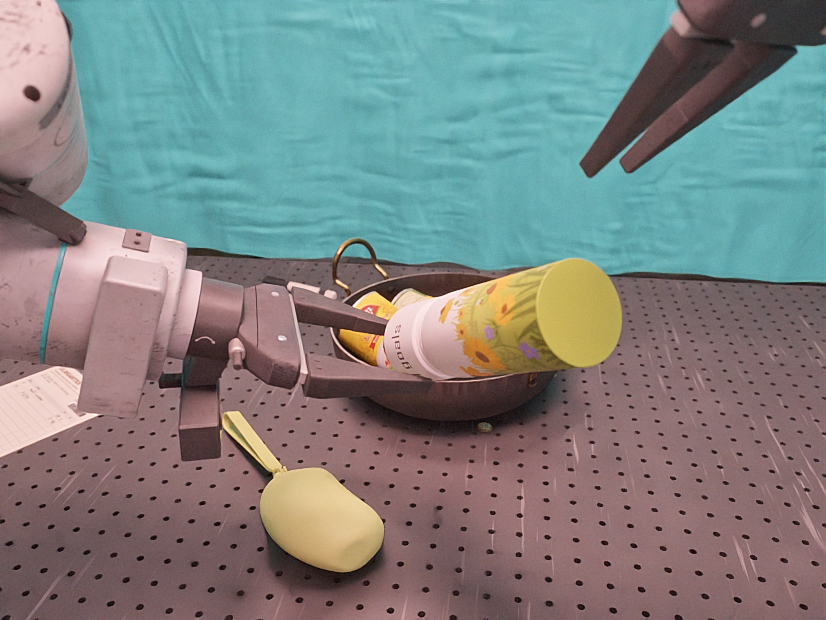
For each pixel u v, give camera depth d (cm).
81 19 114.2
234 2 109.1
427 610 57.8
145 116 121.0
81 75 119.3
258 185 121.1
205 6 110.4
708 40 30.8
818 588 59.5
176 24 113.7
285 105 115.1
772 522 66.5
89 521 67.4
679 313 105.5
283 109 115.4
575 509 68.3
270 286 56.1
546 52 106.8
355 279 117.7
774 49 34.3
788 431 79.2
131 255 45.4
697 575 60.9
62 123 37.2
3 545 64.7
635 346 97.0
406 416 82.4
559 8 103.7
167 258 46.4
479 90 108.9
